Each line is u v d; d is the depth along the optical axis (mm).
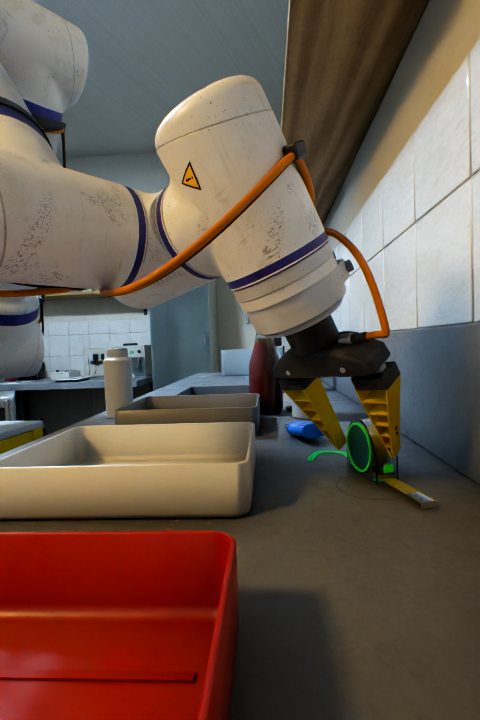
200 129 281
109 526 321
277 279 315
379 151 731
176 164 302
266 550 275
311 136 816
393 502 348
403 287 613
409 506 339
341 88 665
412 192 563
